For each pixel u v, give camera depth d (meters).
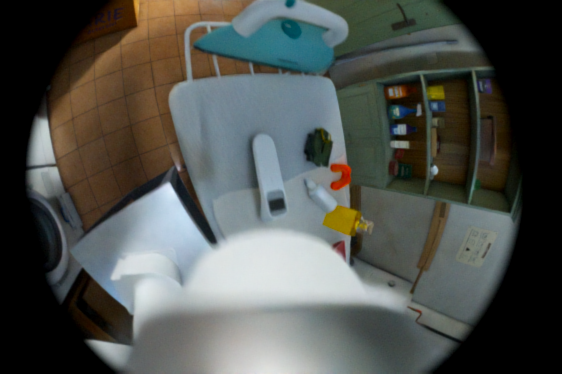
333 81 1.448
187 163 0.217
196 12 0.738
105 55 0.497
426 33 0.555
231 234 0.263
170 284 0.245
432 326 0.891
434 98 0.639
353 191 1.718
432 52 0.605
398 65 0.877
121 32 0.501
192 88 0.198
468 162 0.683
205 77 0.924
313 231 0.386
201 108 0.211
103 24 0.348
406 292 1.135
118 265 0.219
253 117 0.259
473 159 0.548
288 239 0.063
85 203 0.601
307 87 0.312
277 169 0.260
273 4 0.128
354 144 1.231
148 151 0.821
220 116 0.229
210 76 0.943
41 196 0.270
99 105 0.575
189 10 0.705
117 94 0.631
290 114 0.298
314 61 0.272
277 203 0.253
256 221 0.291
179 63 0.804
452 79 0.580
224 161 0.245
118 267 0.214
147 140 0.805
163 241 0.297
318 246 0.061
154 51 0.686
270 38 0.198
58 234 0.340
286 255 0.051
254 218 0.288
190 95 0.198
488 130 0.410
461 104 0.600
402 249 1.408
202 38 0.174
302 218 0.356
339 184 0.388
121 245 0.242
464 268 0.775
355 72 1.214
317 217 0.385
